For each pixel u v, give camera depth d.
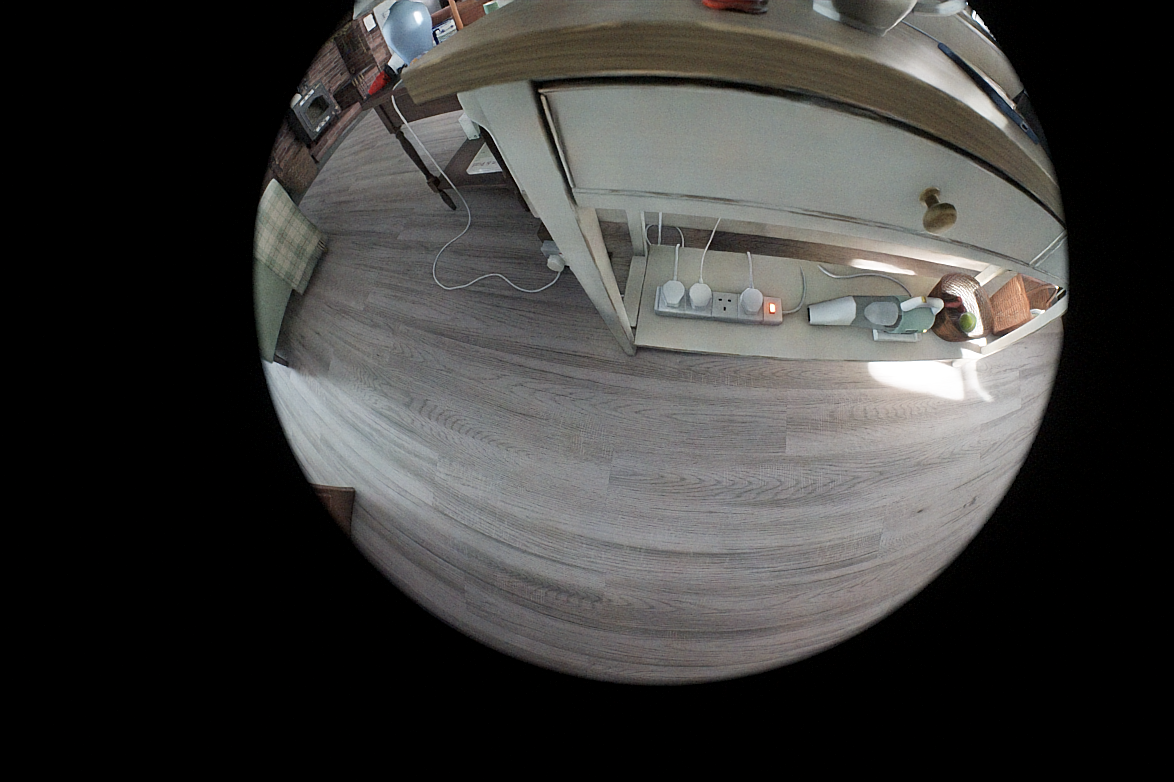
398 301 0.894
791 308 0.695
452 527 0.533
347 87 1.899
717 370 0.784
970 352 0.593
